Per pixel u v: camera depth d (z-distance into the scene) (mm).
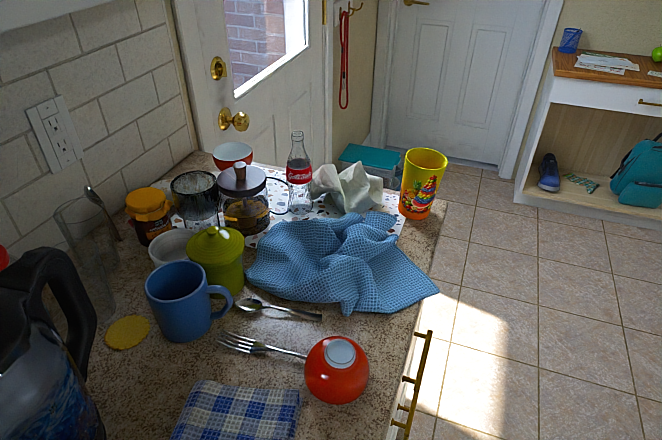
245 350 647
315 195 918
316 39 1735
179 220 890
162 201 790
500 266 2126
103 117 829
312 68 1760
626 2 2066
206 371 623
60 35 711
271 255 794
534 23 2346
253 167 850
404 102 2839
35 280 447
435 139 2910
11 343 379
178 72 996
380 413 576
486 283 2036
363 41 2329
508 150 2642
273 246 798
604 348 1759
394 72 2751
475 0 2379
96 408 525
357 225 781
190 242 702
